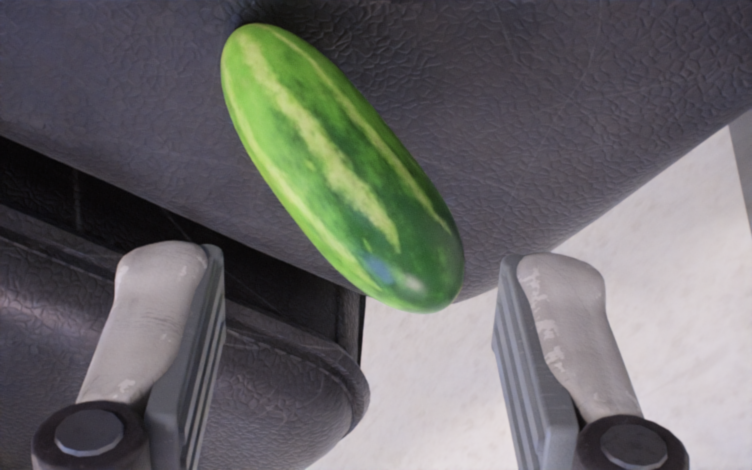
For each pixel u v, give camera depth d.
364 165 0.174
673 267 0.379
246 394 0.265
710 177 0.381
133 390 0.126
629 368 0.377
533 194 0.224
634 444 0.122
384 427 0.493
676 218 0.387
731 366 0.340
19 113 0.212
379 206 0.173
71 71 0.203
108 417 0.121
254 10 0.190
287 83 0.178
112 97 0.208
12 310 0.242
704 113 0.205
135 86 0.205
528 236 0.234
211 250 0.153
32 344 0.249
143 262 0.148
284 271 0.279
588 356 0.135
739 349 0.340
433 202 0.177
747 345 0.338
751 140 0.368
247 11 0.190
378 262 0.174
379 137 0.178
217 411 0.268
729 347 0.343
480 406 0.439
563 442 0.126
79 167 0.227
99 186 0.259
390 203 0.173
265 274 0.275
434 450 0.454
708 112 0.205
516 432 0.140
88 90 0.207
